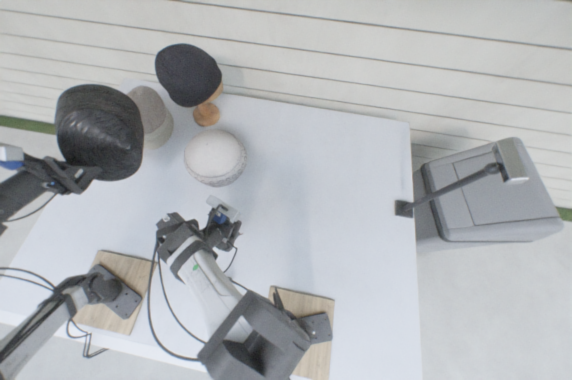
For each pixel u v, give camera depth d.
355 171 0.818
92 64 1.077
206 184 0.748
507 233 0.707
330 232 0.731
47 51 1.051
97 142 0.491
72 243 0.710
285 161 0.831
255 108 0.926
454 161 0.858
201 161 0.664
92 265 0.677
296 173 0.812
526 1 0.575
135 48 0.941
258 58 0.878
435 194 0.600
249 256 0.699
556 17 0.594
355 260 0.698
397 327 0.629
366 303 0.652
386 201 0.774
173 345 0.608
